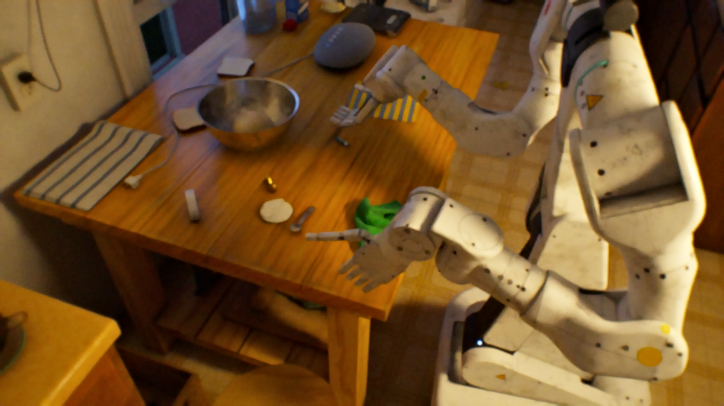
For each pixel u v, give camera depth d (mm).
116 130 1521
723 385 1898
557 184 1005
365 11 2116
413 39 2020
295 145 1531
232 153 1495
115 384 1012
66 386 860
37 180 1376
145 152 1474
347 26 1929
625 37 816
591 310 797
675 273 718
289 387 1280
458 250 806
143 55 1744
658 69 2859
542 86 1108
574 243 1024
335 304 1183
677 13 2769
